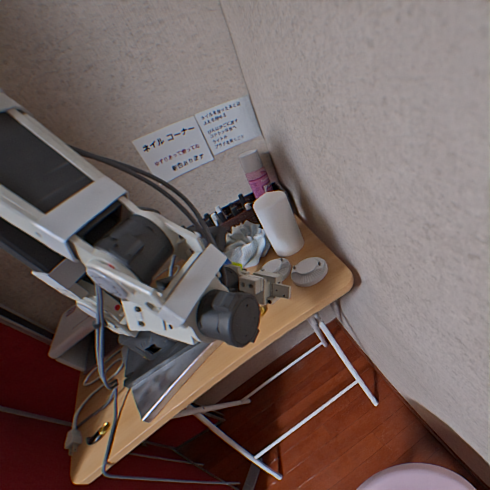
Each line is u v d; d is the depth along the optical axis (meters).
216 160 0.430
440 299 0.285
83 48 0.143
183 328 0.184
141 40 0.188
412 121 0.153
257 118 0.432
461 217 0.182
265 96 0.323
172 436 0.715
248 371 0.953
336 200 0.351
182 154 0.363
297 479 0.798
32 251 0.110
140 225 0.139
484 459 0.568
